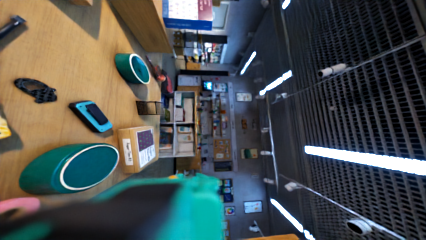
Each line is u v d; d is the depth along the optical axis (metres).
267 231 3.785
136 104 0.406
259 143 4.232
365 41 1.499
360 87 1.572
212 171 3.923
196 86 3.810
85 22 0.233
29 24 0.157
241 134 4.223
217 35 4.714
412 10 1.156
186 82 3.755
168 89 1.497
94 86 0.250
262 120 4.145
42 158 0.160
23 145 0.150
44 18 0.173
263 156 4.147
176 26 0.400
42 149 0.167
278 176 3.343
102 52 0.272
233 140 4.130
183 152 2.013
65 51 0.198
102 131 0.251
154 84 0.561
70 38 0.206
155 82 0.573
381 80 1.766
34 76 0.161
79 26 0.222
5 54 0.138
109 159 0.237
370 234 1.494
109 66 0.291
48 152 0.170
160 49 0.471
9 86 0.140
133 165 0.330
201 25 0.397
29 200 0.147
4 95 0.136
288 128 2.883
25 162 0.151
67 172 0.164
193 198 0.050
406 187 1.218
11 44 0.142
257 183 3.999
